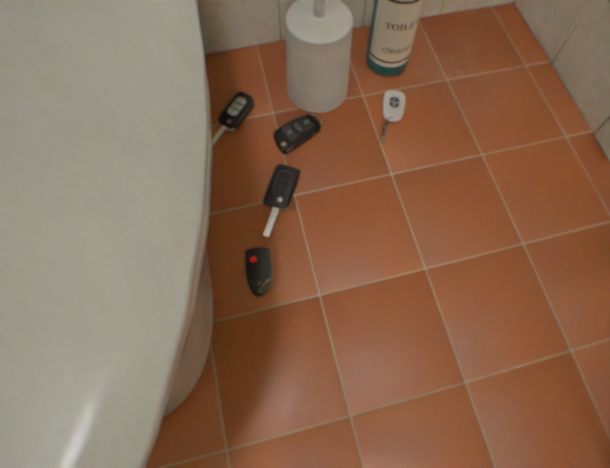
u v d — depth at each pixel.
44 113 0.141
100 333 0.115
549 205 0.653
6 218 0.125
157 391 0.117
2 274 0.119
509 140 0.699
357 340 0.567
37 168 0.132
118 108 0.144
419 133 0.701
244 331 0.569
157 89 0.149
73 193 0.130
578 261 0.617
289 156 0.678
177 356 0.127
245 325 0.572
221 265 0.605
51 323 0.115
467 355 0.562
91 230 0.126
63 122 0.140
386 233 0.629
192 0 0.177
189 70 0.160
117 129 0.141
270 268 0.590
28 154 0.134
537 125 0.713
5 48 0.151
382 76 0.747
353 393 0.541
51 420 0.106
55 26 0.156
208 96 0.190
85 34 0.156
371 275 0.603
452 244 0.624
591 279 0.607
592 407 0.538
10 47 0.151
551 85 0.748
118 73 0.150
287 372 0.549
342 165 0.673
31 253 0.122
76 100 0.144
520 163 0.682
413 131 0.702
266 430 0.522
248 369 0.550
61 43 0.153
